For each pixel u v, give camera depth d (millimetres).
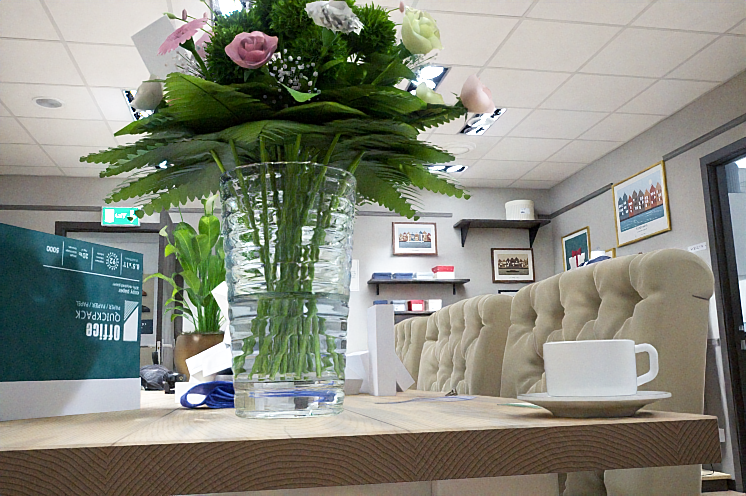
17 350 859
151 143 768
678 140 5005
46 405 891
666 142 5147
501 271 6838
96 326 987
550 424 582
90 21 3534
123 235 8037
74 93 4422
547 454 575
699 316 995
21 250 878
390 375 1314
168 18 861
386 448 550
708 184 4660
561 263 6826
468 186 6936
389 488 643
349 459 543
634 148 5568
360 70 797
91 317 979
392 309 1338
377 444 550
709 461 602
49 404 896
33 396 873
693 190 4834
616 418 617
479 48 3954
